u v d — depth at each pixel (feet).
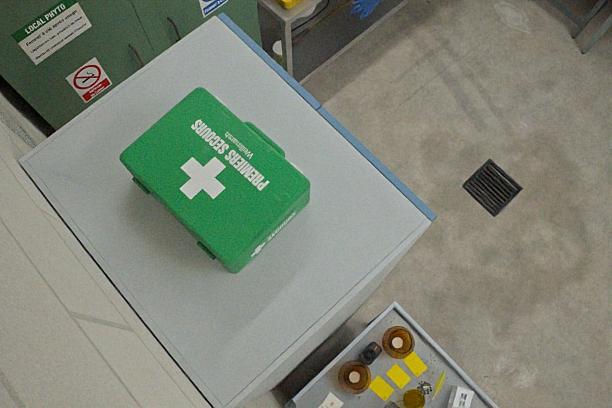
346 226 2.861
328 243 2.830
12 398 0.988
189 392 2.410
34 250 1.931
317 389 5.864
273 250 2.816
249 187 2.634
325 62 9.127
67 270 2.149
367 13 9.417
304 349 3.511
